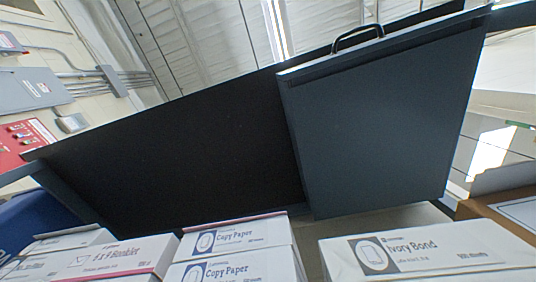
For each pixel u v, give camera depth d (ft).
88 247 1.134
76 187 2.556
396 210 2.221
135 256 0.950
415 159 1.537
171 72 9.611
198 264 0.795
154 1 8.338
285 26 7.294
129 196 2.608
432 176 1.618
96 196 2.632
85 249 1.125
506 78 4.328
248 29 8.728
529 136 8.569
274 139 2.069
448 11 1.445
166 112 1.951
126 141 2.150
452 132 1.405
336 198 1.790
